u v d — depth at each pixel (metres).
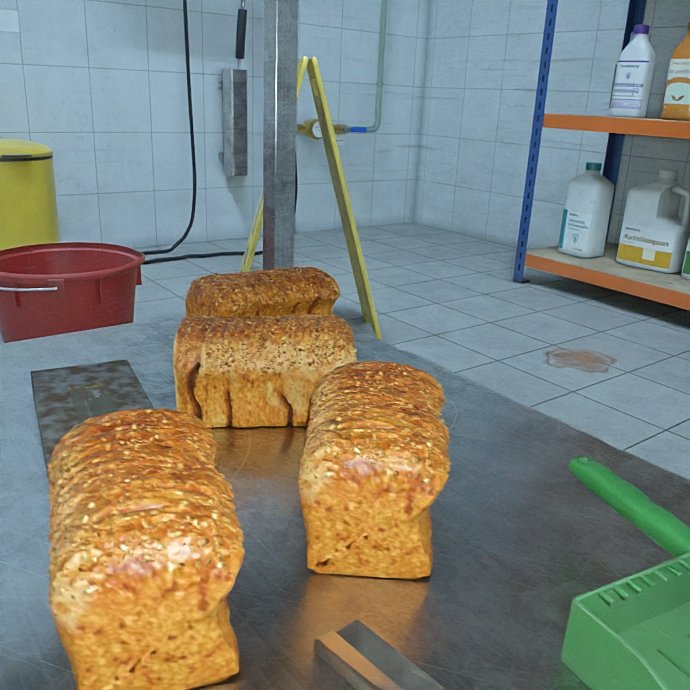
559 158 2.508
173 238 2.507
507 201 2.736
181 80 2.348
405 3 2.807
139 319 1.679
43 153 1.932
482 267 2.378
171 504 0.397
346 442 0.482
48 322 1.120
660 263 1.962
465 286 2.119
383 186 3.029
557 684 0.411
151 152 2.361
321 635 0.442
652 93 2.184
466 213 2.924
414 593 0.484
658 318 1.882
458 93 2.841
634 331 1.760
